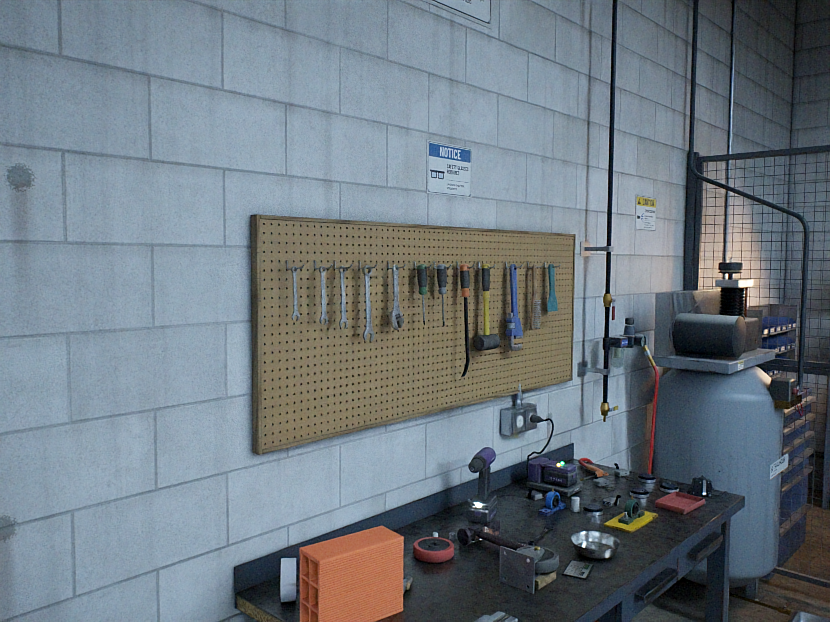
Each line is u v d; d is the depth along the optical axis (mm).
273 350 1976
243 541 1966
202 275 1831
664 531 2413
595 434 3456
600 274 3412
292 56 2007
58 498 1592
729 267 3654
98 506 1660
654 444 3729
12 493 1520
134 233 1691
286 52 1991
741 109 4752
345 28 2147
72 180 1580
